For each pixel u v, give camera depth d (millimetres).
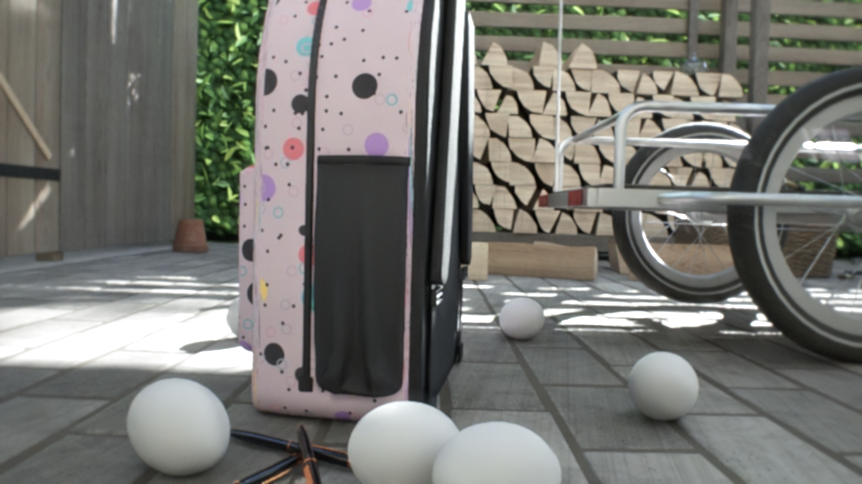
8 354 797
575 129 2762
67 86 2031
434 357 596
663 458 510
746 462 506
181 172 3002
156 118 2708
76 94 2085
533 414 620
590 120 2759
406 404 429
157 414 434
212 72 3452
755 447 540
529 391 703
